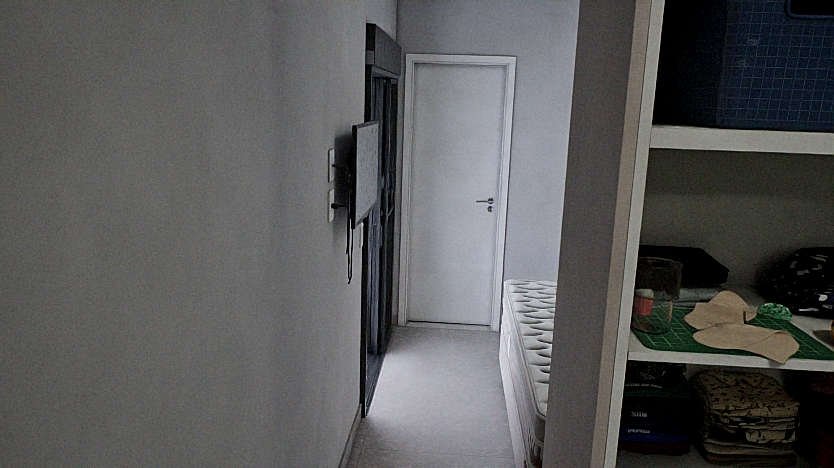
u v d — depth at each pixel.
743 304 1.236
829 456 1.274
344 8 2.713
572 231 1.308
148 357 1.083
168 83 1.110
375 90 4.381
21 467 0.770
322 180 2.428
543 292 3.984
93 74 0.882
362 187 2.860
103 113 0.912
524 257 5.145
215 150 1.340
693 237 1.409
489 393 4.150
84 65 0.860
